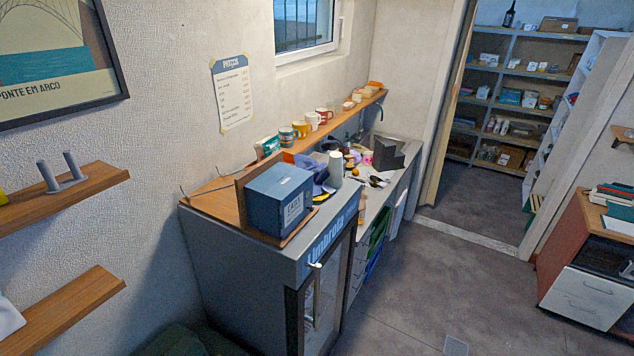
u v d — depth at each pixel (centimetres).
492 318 224.1
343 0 208.0
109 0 82.3
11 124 70.9
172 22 99.4
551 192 244.6
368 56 256.7
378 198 193.4
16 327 80.1
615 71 196.0
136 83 94.9
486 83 395.4
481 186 378.9
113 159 95.5
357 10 213.9
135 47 91.6
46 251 86.5
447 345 205.5
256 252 106.1
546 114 345.9
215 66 119.2
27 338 79.0
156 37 96.2
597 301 201.1
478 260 272.7
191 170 124.3
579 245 192.8
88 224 94.5
